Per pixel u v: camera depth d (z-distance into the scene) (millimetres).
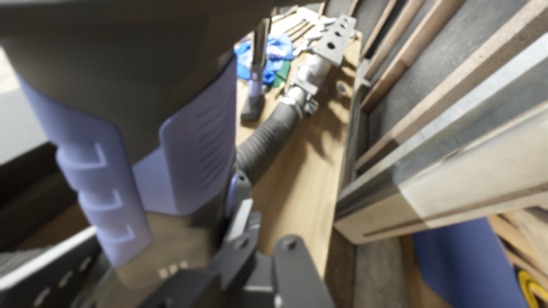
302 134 360
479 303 575
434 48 678
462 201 331
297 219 241
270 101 414
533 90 224
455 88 397
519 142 240
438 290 567
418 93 651
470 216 336
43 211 175
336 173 310
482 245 722
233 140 64
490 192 294
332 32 474
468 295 584
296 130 364
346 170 846
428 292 567
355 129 1008
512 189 272
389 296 595
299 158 315
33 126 162
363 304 565
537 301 685
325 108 443
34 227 174
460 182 316
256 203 244
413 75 749
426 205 386
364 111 1083
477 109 271
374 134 878
